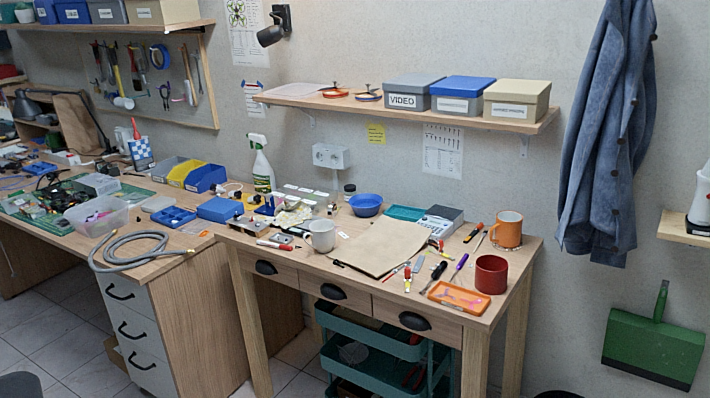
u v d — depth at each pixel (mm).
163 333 1744
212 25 2059
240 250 1733
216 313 1940
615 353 1568
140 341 1903
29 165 2671
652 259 1425
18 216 2119
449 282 1386
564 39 1333
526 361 1817
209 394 1994
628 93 1178
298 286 1625
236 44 2023
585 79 1223
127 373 2256
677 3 1167
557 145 1452
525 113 1269
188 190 2254
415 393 1673
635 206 1395
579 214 1302
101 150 2891
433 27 1526
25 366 2356
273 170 2193
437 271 1403
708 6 1138
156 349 1846
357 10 1651
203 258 1831
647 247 1420
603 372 1655
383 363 1808
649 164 1334
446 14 1487
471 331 1284
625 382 1624
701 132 1239
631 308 1516
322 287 1538
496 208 1644
